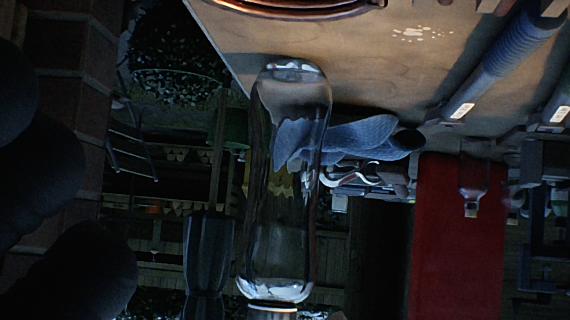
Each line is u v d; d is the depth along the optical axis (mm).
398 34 485
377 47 522
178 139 8302
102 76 953
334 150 823
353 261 4943
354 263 4955
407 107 738
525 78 572
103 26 941
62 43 889
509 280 4669
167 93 2216
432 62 550
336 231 8435
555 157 802
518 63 446
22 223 90
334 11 420
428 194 1044
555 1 314
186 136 7951
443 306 1034
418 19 449
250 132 7010
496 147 956
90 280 97
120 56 4338
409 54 533
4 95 74
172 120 6827
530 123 686
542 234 1212
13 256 861
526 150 825
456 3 413
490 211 1076
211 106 5689
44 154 89
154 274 8573
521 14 385
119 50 4186
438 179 1047
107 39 962
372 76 615
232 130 5722
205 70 2165
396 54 536
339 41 516
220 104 3209
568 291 1174
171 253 8632
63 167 90
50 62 887
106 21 949
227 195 7917
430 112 710
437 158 1052
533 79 573
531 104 667
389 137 815
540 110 666
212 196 3159
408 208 5112
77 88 879
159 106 5987
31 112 78
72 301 96
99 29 935
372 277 5181
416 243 1053
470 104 590
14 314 94
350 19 462
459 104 605
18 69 75
